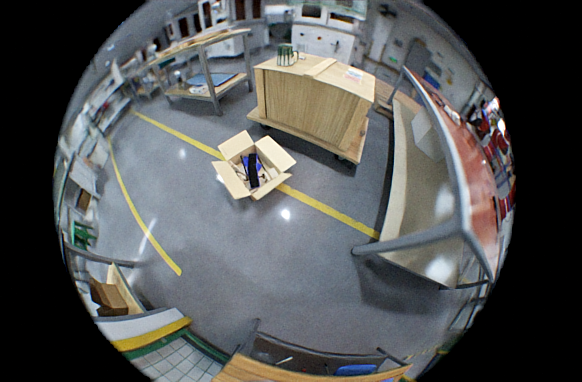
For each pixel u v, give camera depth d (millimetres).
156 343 168
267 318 616
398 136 935
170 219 835
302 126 924
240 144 943
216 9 947
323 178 1000
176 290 629
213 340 498
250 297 671
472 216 121
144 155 1088
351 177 1012
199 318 566
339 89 580
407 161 824
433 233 250
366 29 2328
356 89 568
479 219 114
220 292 668
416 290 616
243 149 951
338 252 793
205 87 1082
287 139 1142
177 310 553
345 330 561
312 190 960
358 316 601
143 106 1654
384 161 1096
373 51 2756
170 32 1371
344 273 737
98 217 716
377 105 1357
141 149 1130
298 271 747
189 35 1894
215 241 800
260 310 638
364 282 703
